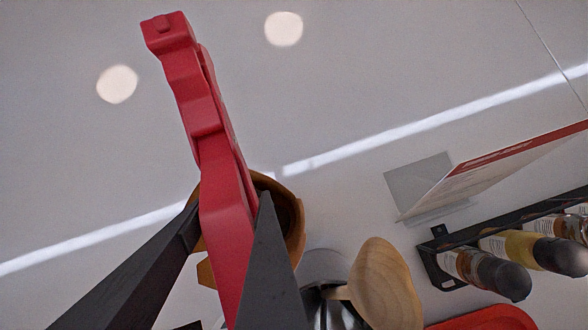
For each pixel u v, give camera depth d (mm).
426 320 332
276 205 320
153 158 400
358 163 381
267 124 402
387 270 90
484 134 380
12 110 432
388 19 431
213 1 458
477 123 385
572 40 405
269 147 394
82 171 401
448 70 405
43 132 420
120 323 67
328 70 416
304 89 411
